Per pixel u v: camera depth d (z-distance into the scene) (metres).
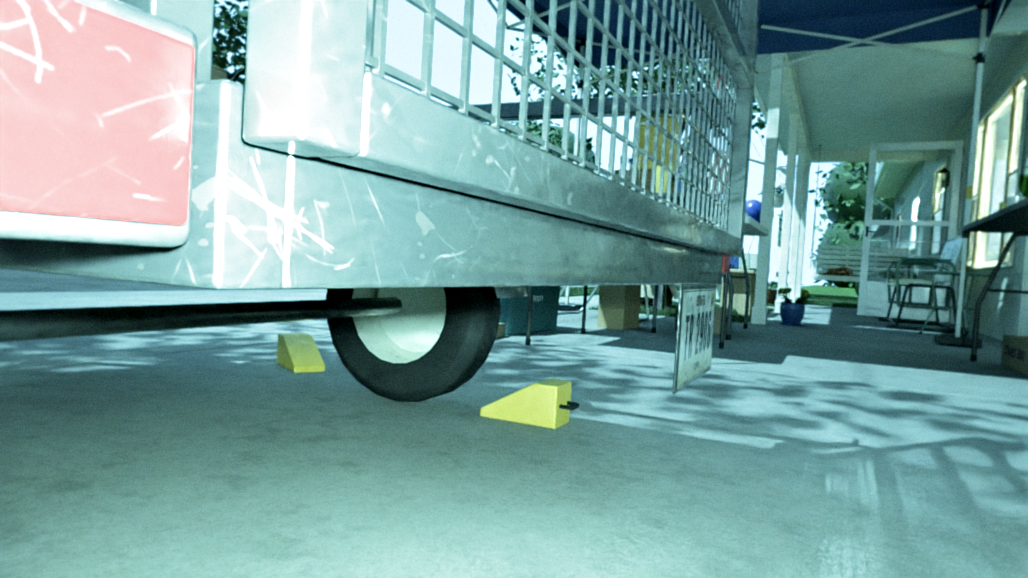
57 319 0.976
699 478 1.273
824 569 0.903
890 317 7.846
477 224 0.431
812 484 1.277
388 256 0.348
